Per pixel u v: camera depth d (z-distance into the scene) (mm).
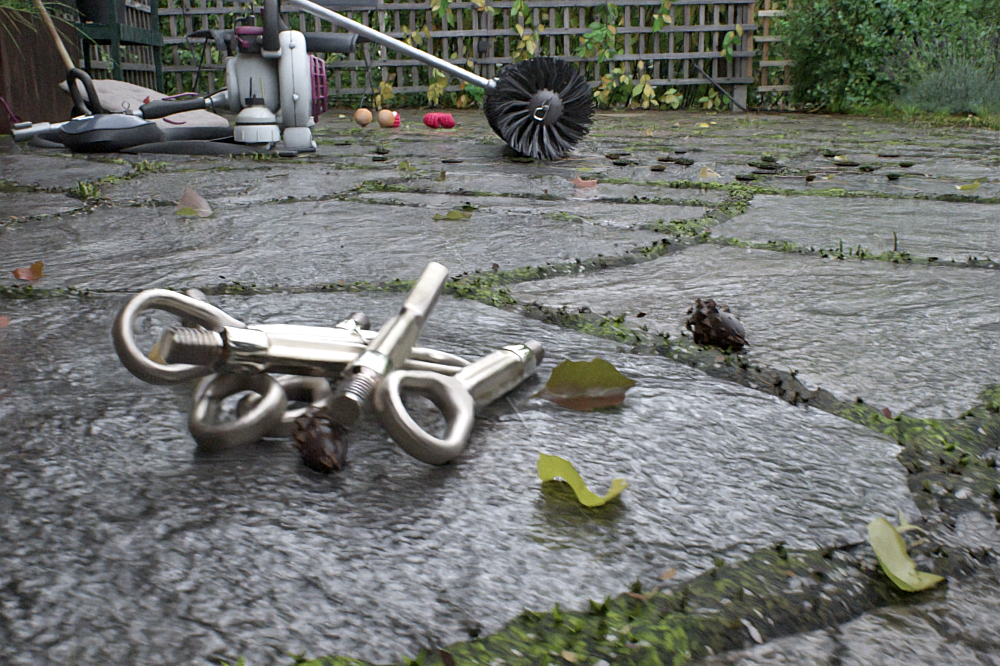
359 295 817
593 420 514
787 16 6949
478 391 502
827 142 3217
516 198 1536
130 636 311
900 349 660
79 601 332
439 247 1066
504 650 300
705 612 322
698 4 7518
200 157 2353
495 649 299
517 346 567
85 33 4254
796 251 1051
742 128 4194
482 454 466
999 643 313
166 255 1008
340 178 1842
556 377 545
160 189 1639
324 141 3011
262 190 1632
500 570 355
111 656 300
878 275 921
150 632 313
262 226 1213
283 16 7119
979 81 5901
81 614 323
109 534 381
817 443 483
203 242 1089
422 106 7656
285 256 1005
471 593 339
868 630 320
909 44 6009
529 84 2336
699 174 1925
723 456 466
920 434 491
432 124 4050
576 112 2355
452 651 300
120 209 1365
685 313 765
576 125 2381
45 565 356
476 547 372
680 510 405
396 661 302
